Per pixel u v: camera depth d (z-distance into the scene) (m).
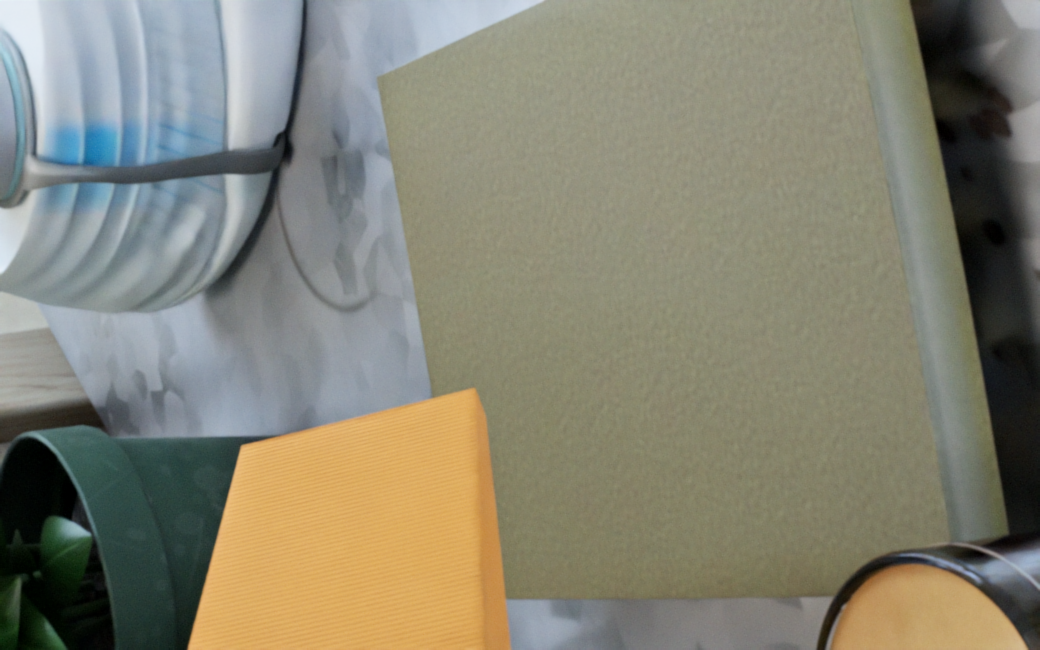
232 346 0.592
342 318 0.529
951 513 0.302
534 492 0.404
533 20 0.387
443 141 0.421
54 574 0.498
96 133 0.519
